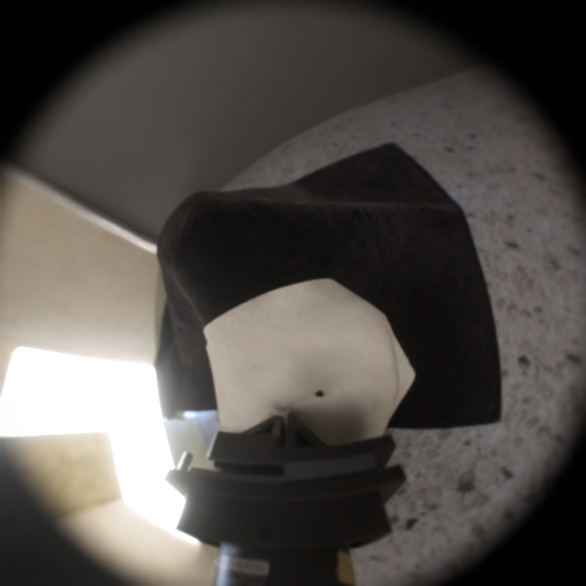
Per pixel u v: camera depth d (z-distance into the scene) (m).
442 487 0.095
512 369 0.099
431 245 0.171
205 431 0.247
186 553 0.681
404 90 0.269
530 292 0.102
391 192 0.212
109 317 0.812
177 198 0.423
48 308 0.511
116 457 2.046
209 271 0.114
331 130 0.325
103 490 1.419
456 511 0.077
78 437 1.616
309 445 0.095
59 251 0.383
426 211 0.166
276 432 0.089
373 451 0.061
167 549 0.695
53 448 1.169
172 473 0.050
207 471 0.060
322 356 0.133
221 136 0.326
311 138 0.346
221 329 0.118
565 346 0.069
